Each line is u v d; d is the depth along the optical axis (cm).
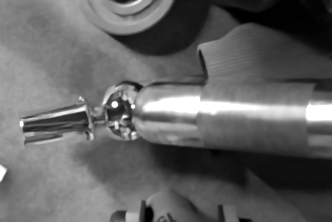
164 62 22.6
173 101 18.6
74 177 23.9
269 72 21.1
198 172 23.7
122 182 23.9
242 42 21.0
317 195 21.0
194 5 22.0
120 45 22.4
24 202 24.2
